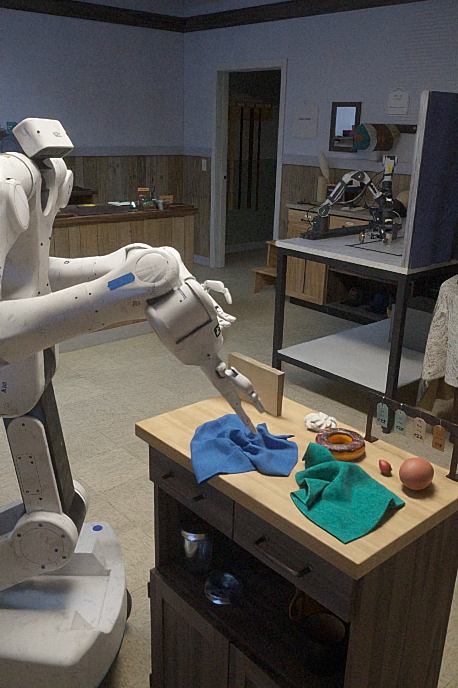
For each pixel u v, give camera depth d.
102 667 1.566
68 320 1.002
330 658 1.237
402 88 4.922
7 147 1.280
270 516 1.121
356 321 5.263
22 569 1.561
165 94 6.749
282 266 3.714
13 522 1.709
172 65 6.713
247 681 1.334
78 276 1.639
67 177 1.547
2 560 1.550
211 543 1.640
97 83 6.214
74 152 6.225
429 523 1.113
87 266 1.631
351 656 1.094
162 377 4.037
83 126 6.236
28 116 5.856
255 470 1.238
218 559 1.581
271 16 5.741
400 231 4.146
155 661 1.627
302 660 1.283
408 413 1.267
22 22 5.605
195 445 1.293
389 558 1.073
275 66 5.834
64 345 4.402
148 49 6.480
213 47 6.411
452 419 3.260
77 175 6.332
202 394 3.802
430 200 2.998
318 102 5.566
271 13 5.734
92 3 5.952
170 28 6.558
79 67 6.053
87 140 6.302
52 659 1.448
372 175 5.300
